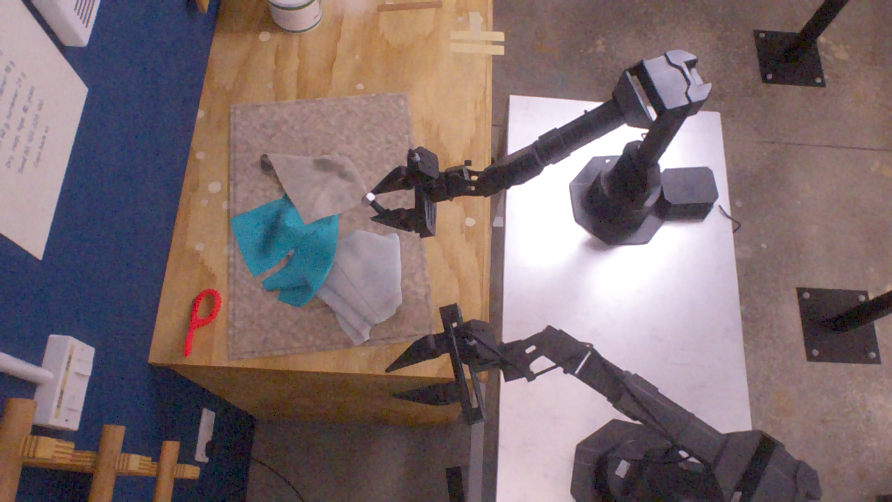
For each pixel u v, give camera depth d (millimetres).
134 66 1077
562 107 1469
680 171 1361
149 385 1208
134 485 1159
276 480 1974
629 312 1305
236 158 1342
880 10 2728
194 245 1276
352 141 1366
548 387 1246
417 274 1269
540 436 1213
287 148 1355
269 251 1257
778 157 2447
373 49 1456
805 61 2605
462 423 2056
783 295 2251
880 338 2209
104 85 980
